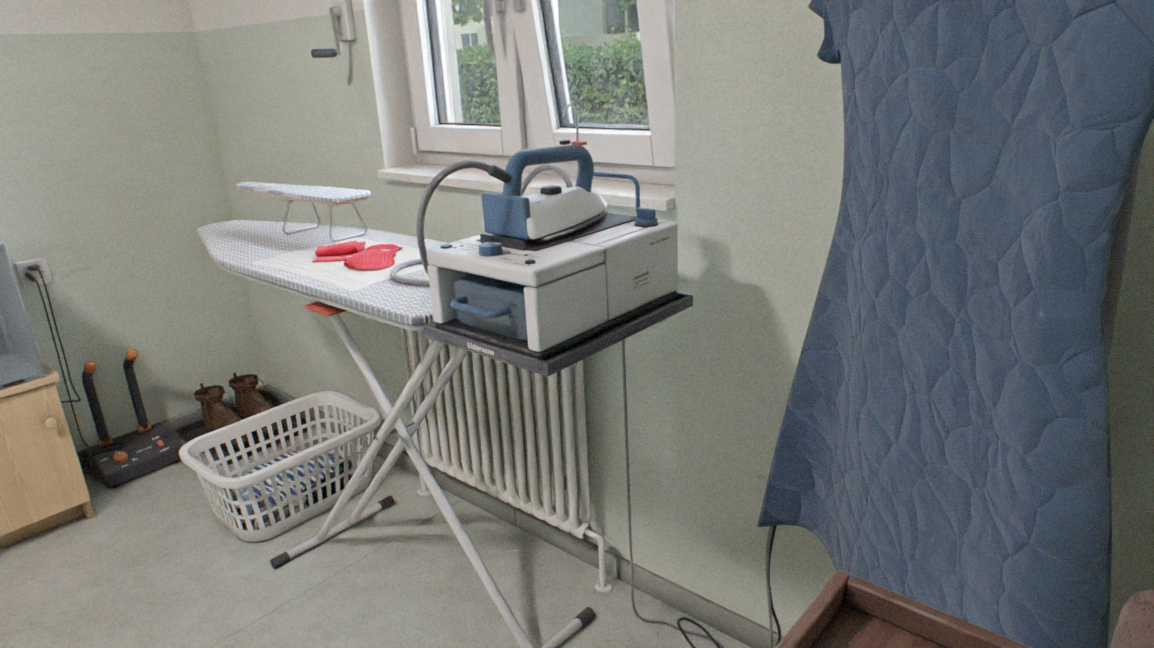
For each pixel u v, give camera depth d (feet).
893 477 3.146
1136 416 3.640
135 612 6.405
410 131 7.252
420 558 6.915
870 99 2.995
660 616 6.059
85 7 7.996
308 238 6.293
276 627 6.151
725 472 5.434
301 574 6.779
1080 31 2.051
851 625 1.299
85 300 8.516
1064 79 2.116
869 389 3.245
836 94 4.148
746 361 5.041
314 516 7.612
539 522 7.036
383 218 7.376
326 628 6.112
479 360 6.522
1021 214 2.318
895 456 3.114
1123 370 3.622
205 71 8.953
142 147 8.660
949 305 2.690
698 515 5.729
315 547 7.149
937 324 2.763
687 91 4.755
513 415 6.366
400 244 5.925
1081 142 2.086
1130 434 3.679
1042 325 2.276
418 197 6.908
